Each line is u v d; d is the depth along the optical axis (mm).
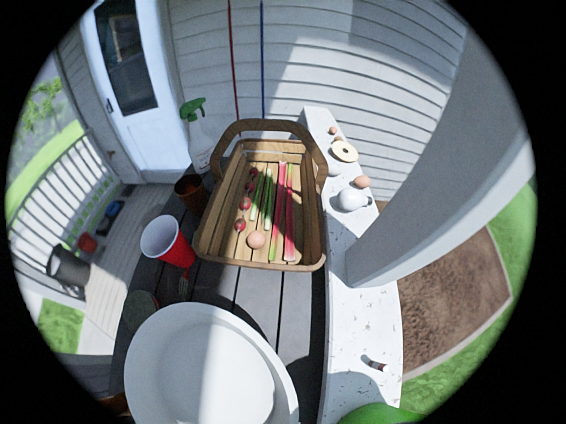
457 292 717
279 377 152
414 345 569
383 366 121
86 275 773
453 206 75
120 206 1376
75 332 417
